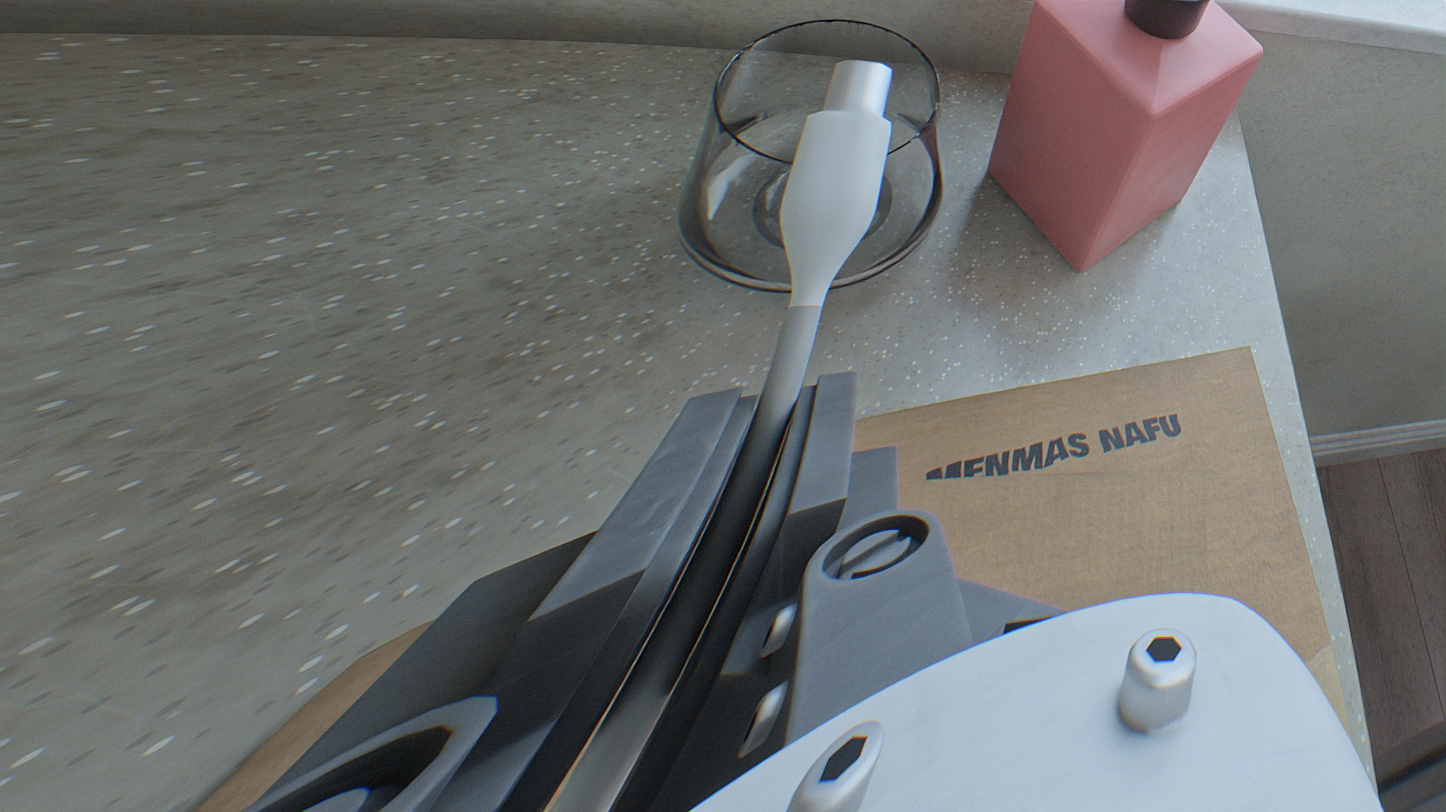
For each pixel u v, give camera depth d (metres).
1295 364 0.974
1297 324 0.890
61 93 0.338
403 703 0.098
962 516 0.299
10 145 0.328
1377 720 1.093
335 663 0.268
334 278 0.311
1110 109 0.331
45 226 0.316
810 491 0.100
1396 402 1.187
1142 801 0.062
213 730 0.263
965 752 0.065
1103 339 0.374
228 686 0.266
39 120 0.333
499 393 0.296
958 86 0.439
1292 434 0.380
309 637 0.270
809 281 0.128
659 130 0.360
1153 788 0.063
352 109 0.343
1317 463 1.264
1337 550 1.204
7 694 0.267
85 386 0.295
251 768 0.258
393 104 0.346
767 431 0.121
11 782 0.261
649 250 0.328
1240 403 0.376
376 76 0.352
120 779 0.261
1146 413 0.354
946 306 0.355
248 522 0.280
